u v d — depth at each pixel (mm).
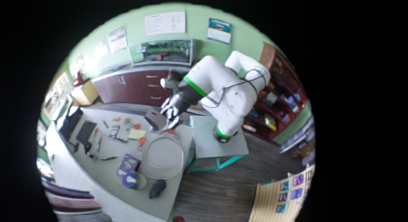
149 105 1884
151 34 693
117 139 548
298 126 634
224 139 632
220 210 1097
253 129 1478
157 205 413
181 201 1187
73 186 227
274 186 720
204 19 326
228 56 803
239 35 369
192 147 1287
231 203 1126
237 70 380
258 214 771
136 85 1361
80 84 1373
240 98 213
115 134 571
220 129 594
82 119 678
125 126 602
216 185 1264
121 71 1088
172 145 543
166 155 520
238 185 1236
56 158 272
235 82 201
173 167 494
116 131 581
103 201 228
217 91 254
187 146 540
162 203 418
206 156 630
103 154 519
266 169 1293
